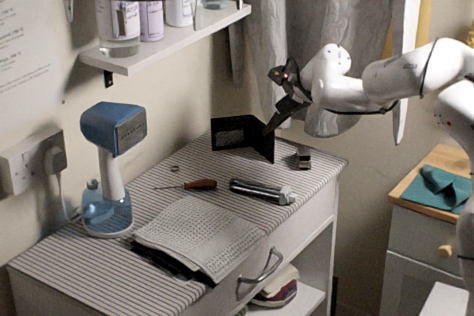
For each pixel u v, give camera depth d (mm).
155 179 1953
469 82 1439
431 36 2123
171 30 1809
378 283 2601
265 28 1960
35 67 1611
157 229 1731
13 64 1562
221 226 1736
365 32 1870
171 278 1634
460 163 2128
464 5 2035
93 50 1715
